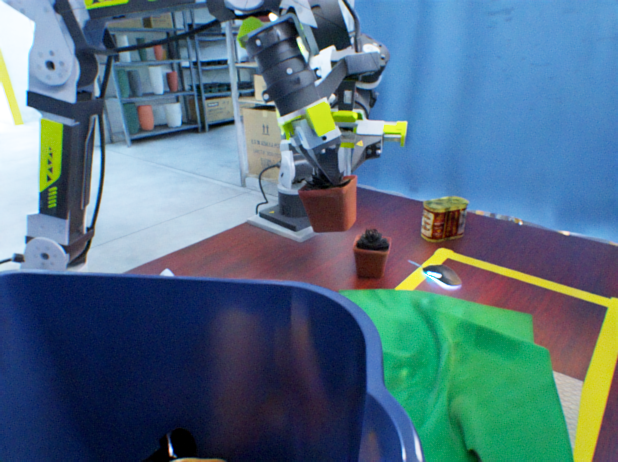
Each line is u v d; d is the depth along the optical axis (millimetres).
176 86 6082
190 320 327
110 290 326
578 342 620
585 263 835
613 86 826
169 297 322
